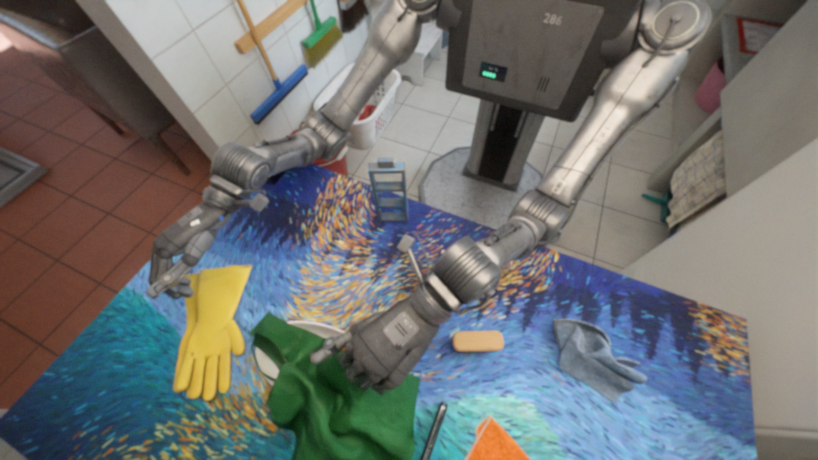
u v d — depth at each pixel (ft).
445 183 4.523
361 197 2.595
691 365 1.916
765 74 3.339
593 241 4.962
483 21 2.216
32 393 1.901
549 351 1.971
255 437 1.769
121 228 5.235
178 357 1.982
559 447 1.722
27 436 1.790
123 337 2.059
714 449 1.705
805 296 1.905
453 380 1.897
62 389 1.910
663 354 1.951
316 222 2.480
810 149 2.232
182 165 5.612
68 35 4.061
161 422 1.814
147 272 2.289
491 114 3.578
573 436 1.746
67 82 4.591
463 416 1.803
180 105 3.656
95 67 4.025
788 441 1.793
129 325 2.098
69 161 6.018
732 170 3.292
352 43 6.087
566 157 2.124
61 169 5.919
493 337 1.910
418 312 1.402
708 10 1.801
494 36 2.268
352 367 1.422
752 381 2.029
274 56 4.484
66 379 1.937
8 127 6.530
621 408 1.809
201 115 3.791
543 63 2.280
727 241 2.673
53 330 4.409
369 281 2.225
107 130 6.433
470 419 1.795
